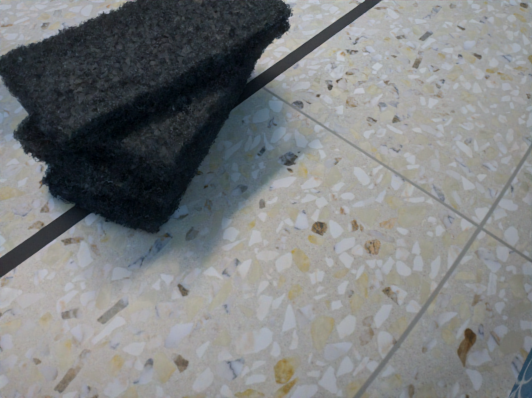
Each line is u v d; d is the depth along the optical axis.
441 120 0.435
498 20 0.541
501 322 0.306
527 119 0.435
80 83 0.327
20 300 0.320
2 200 0.375
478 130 0.426
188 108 0.337
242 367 0.292
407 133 0.424
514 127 0.428
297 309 0.317
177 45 0.356
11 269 0.335
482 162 0.401
